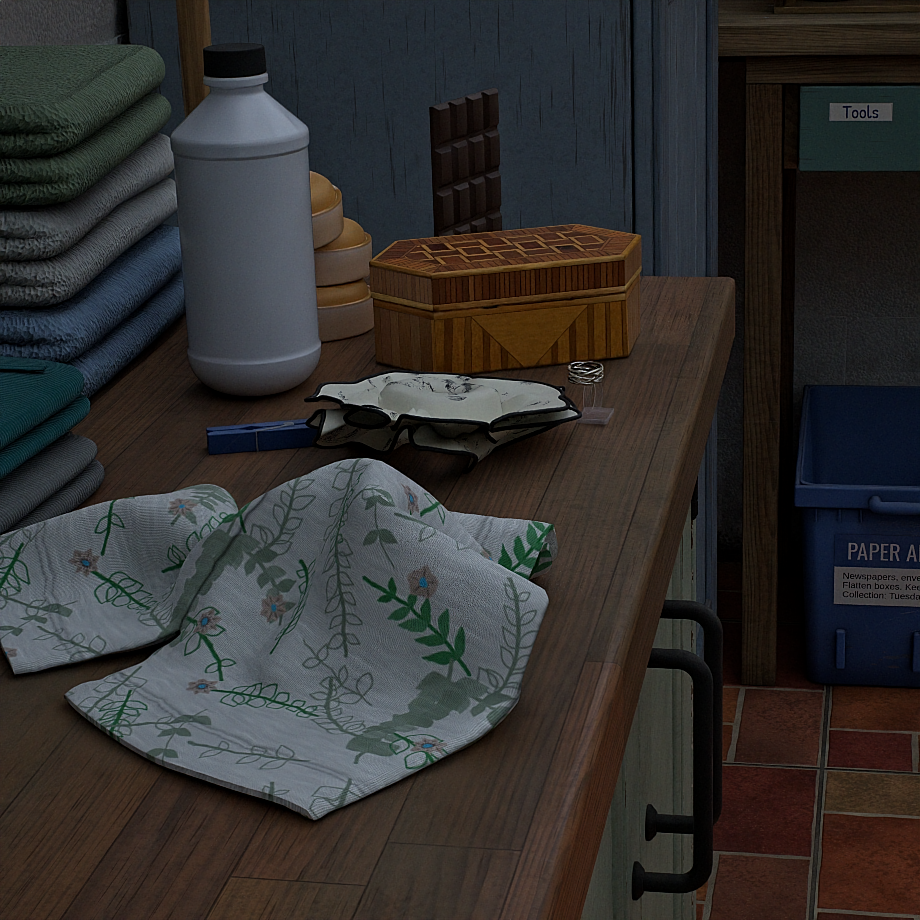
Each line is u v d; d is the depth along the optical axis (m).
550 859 0.649
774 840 2.500
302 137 1.071
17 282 1.085
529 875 0.640
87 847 0.666
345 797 0.682
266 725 0.727
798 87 2.660
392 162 2.004
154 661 0.782
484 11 1.943
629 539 0.899
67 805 0.693
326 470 0.794
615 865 1.024
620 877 1.028
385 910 0.624
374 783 0.689
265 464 1.008
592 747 0.720
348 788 0.684
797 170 3.147
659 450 1.007
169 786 0.703
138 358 1.188
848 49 2.589
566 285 1.130
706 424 1.126
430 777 0.702
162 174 1.252
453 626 0.736
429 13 1.953
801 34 2.594
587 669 0.778
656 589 0.893
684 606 1.073
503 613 0.733
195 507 0.838
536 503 0.945
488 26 1.947
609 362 1.148
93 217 1.123
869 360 3.218
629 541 0.897
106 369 1.121
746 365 2.759
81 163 1.078
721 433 3.303
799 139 2.653
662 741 1.254
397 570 0.740
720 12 2.714
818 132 2.645
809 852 2.471
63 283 1.086
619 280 1.137
